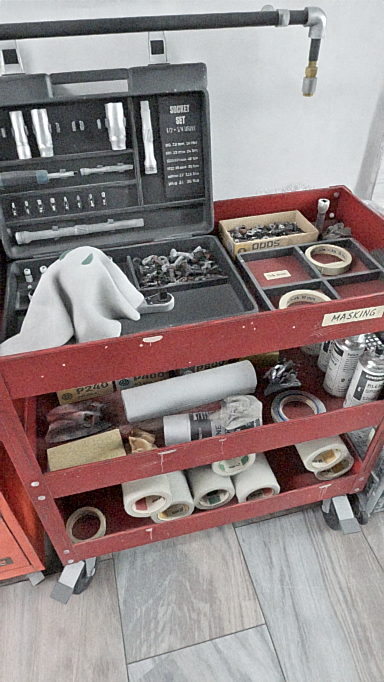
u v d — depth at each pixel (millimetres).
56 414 980
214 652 1049
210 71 838
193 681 1008
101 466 836
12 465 965
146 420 1001
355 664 1027
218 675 1015
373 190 1071
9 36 671
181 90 804
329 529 1266
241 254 923
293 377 1057
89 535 1105
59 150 834
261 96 890
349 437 1288
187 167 897
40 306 689
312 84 823
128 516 1141
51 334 670
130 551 1227
